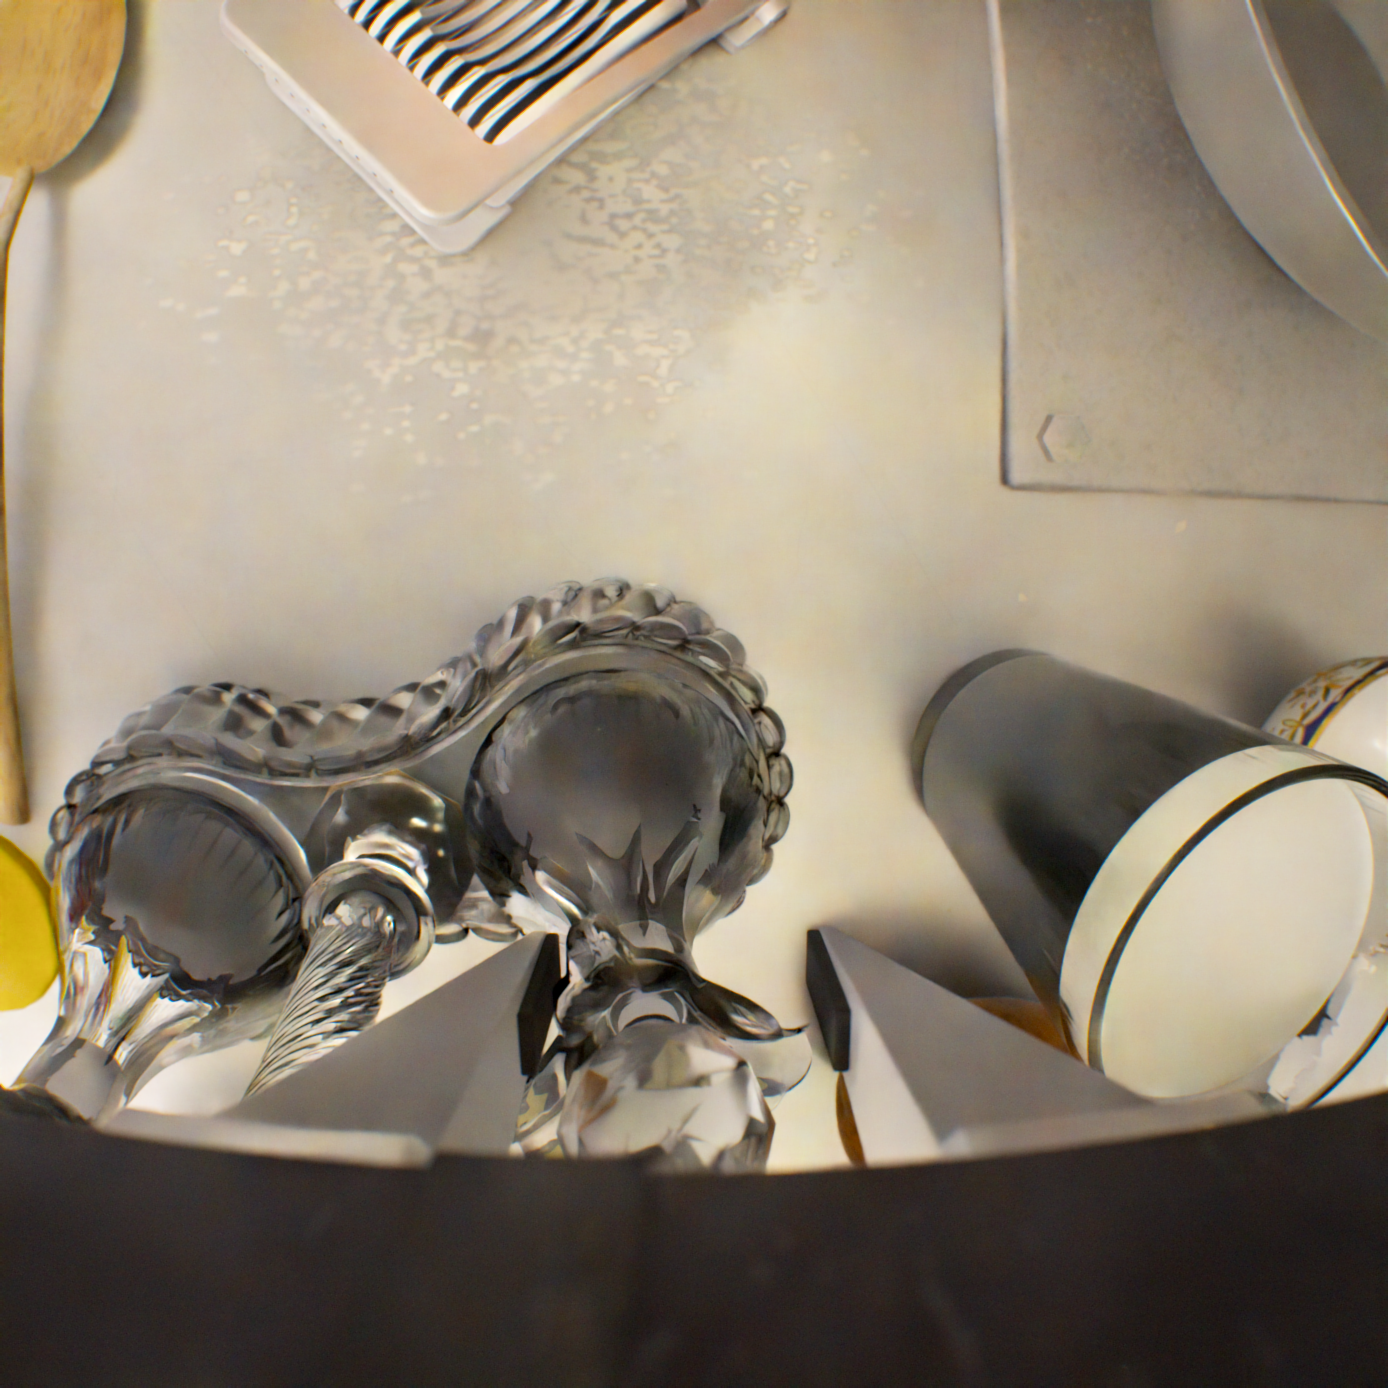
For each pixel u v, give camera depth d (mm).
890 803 328
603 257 275
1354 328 298
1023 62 265
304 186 260
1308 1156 53
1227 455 305
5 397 263
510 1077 121
